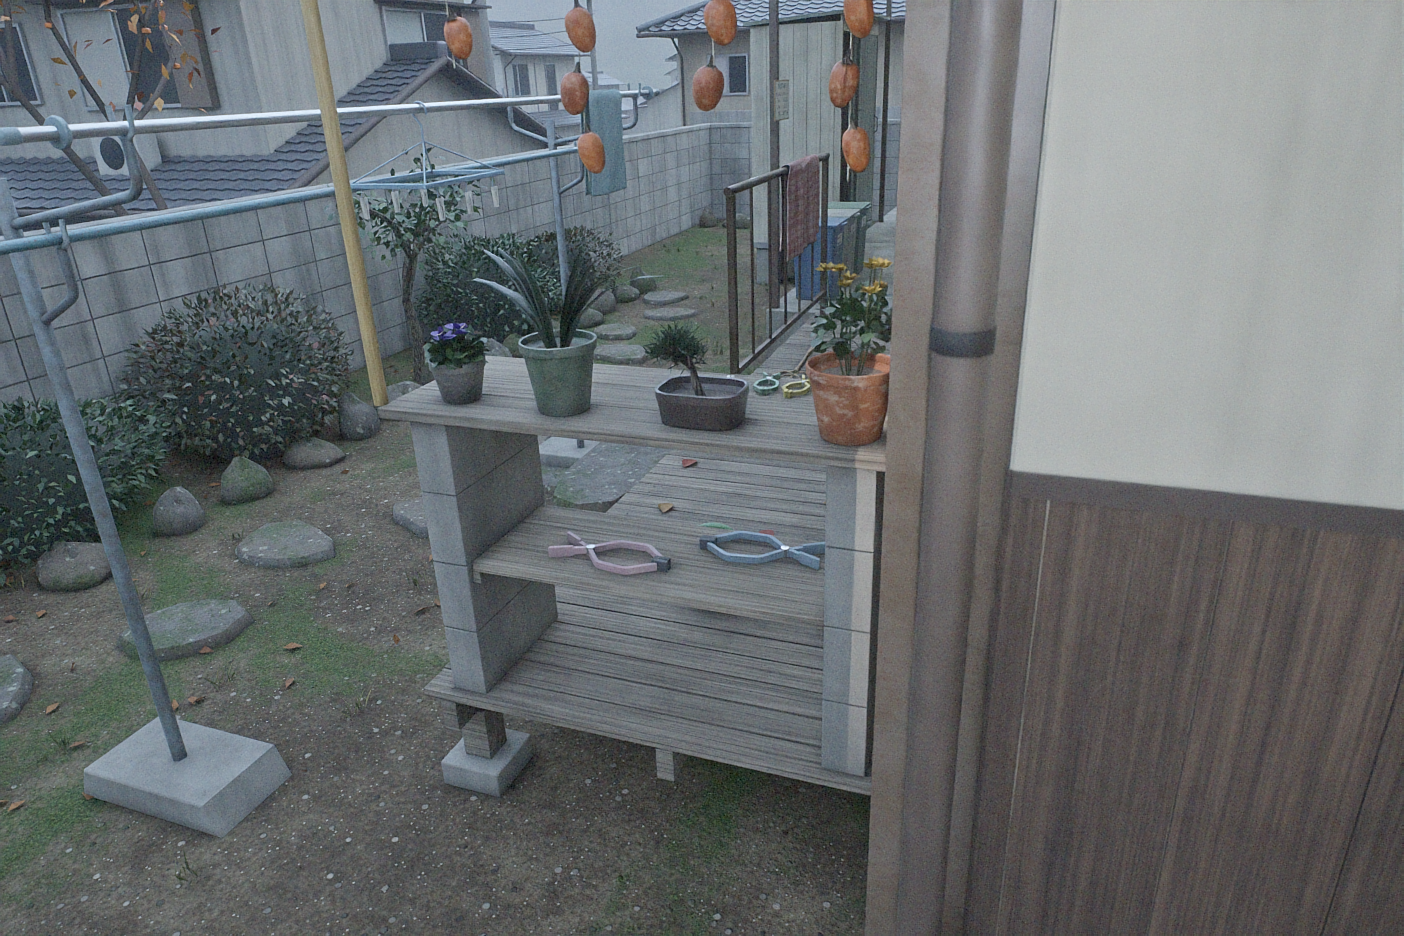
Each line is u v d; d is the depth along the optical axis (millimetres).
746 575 2159
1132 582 1018
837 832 2381
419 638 3296
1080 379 959
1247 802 1068
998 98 818
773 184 5965
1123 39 835
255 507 4401
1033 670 1101
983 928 1276
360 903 2229
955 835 1412
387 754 2726
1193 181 857
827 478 1819
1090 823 1153
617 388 2194
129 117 1797
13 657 3209
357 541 4027
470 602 2293
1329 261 843
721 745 2182
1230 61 813
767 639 2586
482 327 6904
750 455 1828
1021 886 1227
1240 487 943
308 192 2636
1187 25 814
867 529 1830
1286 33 792
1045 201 908
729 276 4220
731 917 2152
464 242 6914
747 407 2033
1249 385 905
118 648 3309
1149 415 948
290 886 2285
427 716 2884
